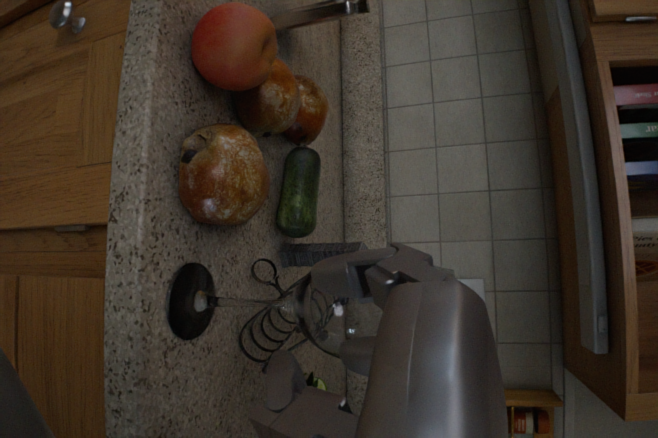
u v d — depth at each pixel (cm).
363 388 81.4
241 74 33.6
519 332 74.7
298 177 51.0
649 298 67.8
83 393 31.8
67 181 35.3
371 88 88.9
